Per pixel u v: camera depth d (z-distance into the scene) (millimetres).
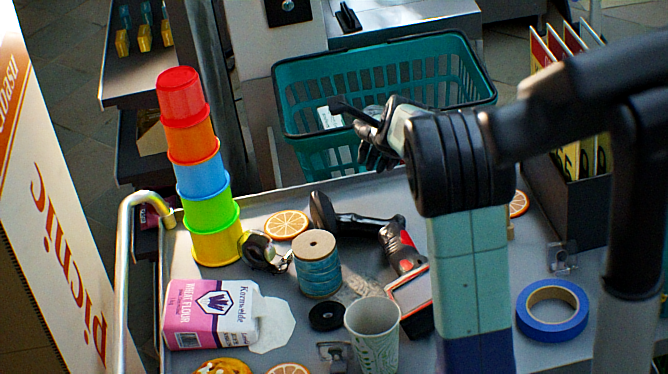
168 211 1684
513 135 651
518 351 1370
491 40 3774
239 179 2717
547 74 630
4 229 1196
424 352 1395
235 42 2122
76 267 1548
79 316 1499
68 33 4344
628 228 657
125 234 1565
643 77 604
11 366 1344
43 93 3920
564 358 1346
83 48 4195
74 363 1405
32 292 1267
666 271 1315
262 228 1670
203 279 1583
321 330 1458
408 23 2163
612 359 735
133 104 2040
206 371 1391
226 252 1596
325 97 2178
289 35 2133
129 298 2843
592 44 1485
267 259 1554
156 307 2610
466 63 2096
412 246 1506
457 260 937
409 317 1376
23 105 1398
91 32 4313
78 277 1547
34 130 1440
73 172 3417
